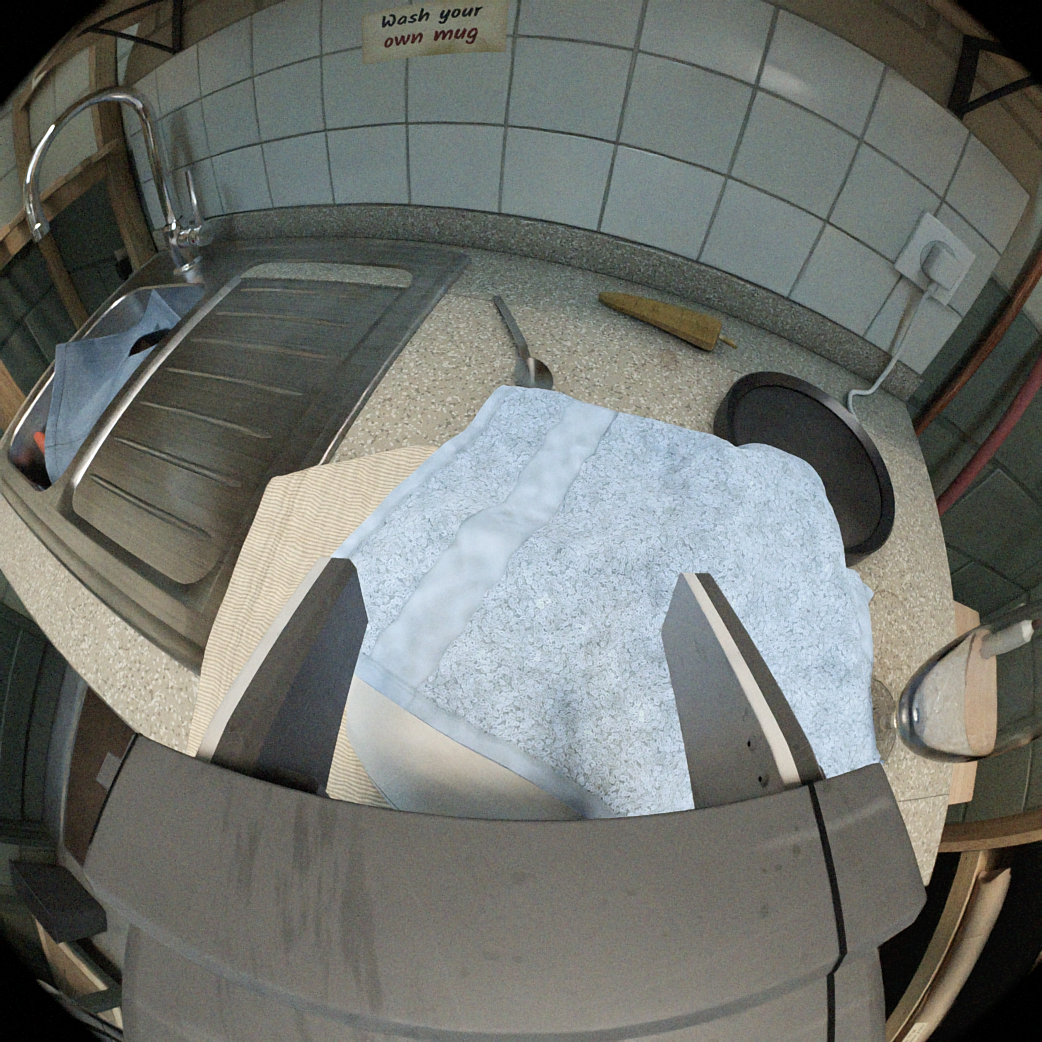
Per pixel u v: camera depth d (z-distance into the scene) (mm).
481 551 224
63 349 315
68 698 795
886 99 134
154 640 203
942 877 428
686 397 340
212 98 233
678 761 186
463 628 214
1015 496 413
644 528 232
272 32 168
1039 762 319
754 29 139
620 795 174
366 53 221
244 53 184
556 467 268
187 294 405
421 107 285
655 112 253
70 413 365
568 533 241
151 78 154
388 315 355
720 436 306
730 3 121
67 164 219
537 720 188
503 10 178
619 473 267
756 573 220
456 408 310
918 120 130
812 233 300
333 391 307
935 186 178
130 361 371
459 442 276
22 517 217
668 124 260
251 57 194
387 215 405
